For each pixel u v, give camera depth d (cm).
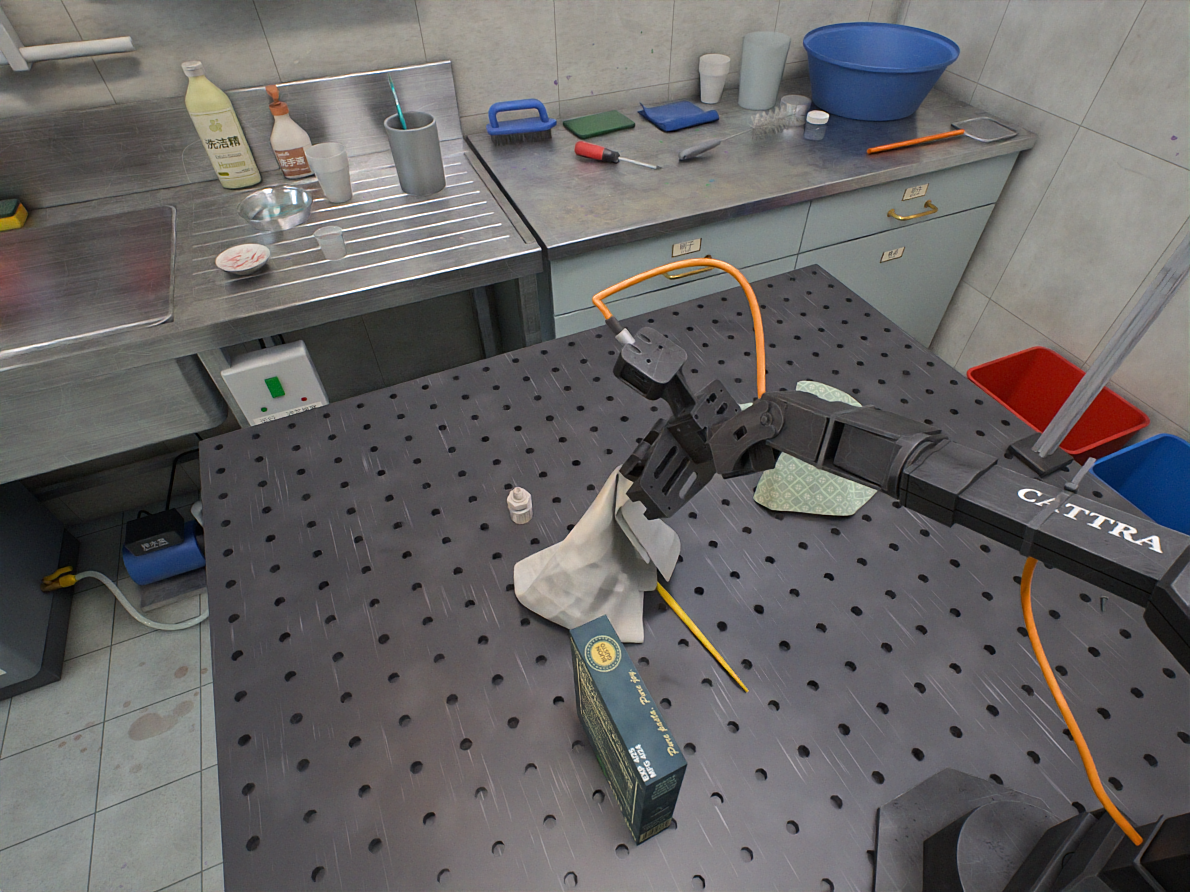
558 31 145.3
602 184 134.5
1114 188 140.5
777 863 58.9
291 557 81.7
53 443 109.6
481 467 91.7
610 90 159.0
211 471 91.6
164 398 111.8
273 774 64.3
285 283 110.8
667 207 127.5
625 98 161.8
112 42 113.9
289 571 80.3
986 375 162.1
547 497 88.0
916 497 39.5
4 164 121.6
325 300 107.5
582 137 149.9
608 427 97.0
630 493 53.8
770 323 114.4
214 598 77.8
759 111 160.9
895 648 72.8
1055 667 71.2
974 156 145.9
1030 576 46.8
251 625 75.3
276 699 69.4
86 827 130.9
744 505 86.8
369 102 138.5
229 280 111.6
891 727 67.0
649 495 52.5
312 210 128.8
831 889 58.3
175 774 137.5
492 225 124.1
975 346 185.1
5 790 135.8
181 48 121.5
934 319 188.0
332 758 65.3
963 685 69.9
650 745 47.7
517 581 78.3
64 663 154.6
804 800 62.4
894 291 171.3
